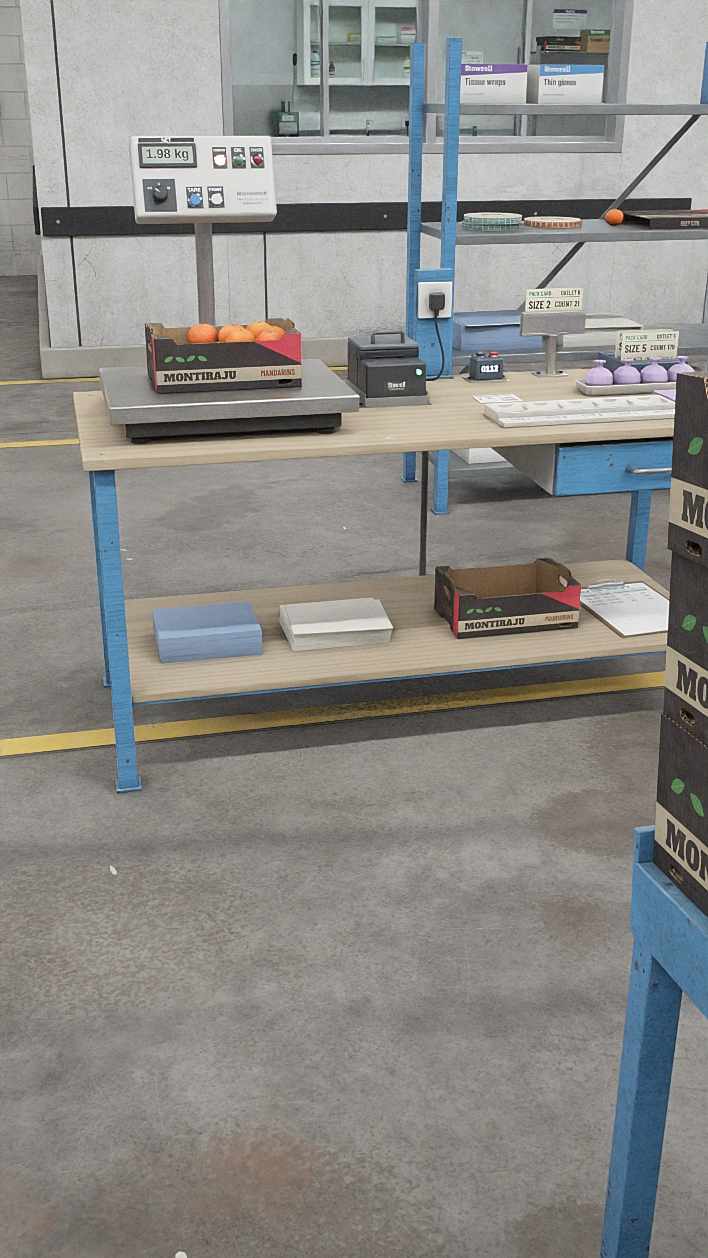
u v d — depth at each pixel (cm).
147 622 301.7
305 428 258.1
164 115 632.2
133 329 668.7
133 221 645.4
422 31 655.4
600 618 304.1
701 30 678.2
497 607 291.9
